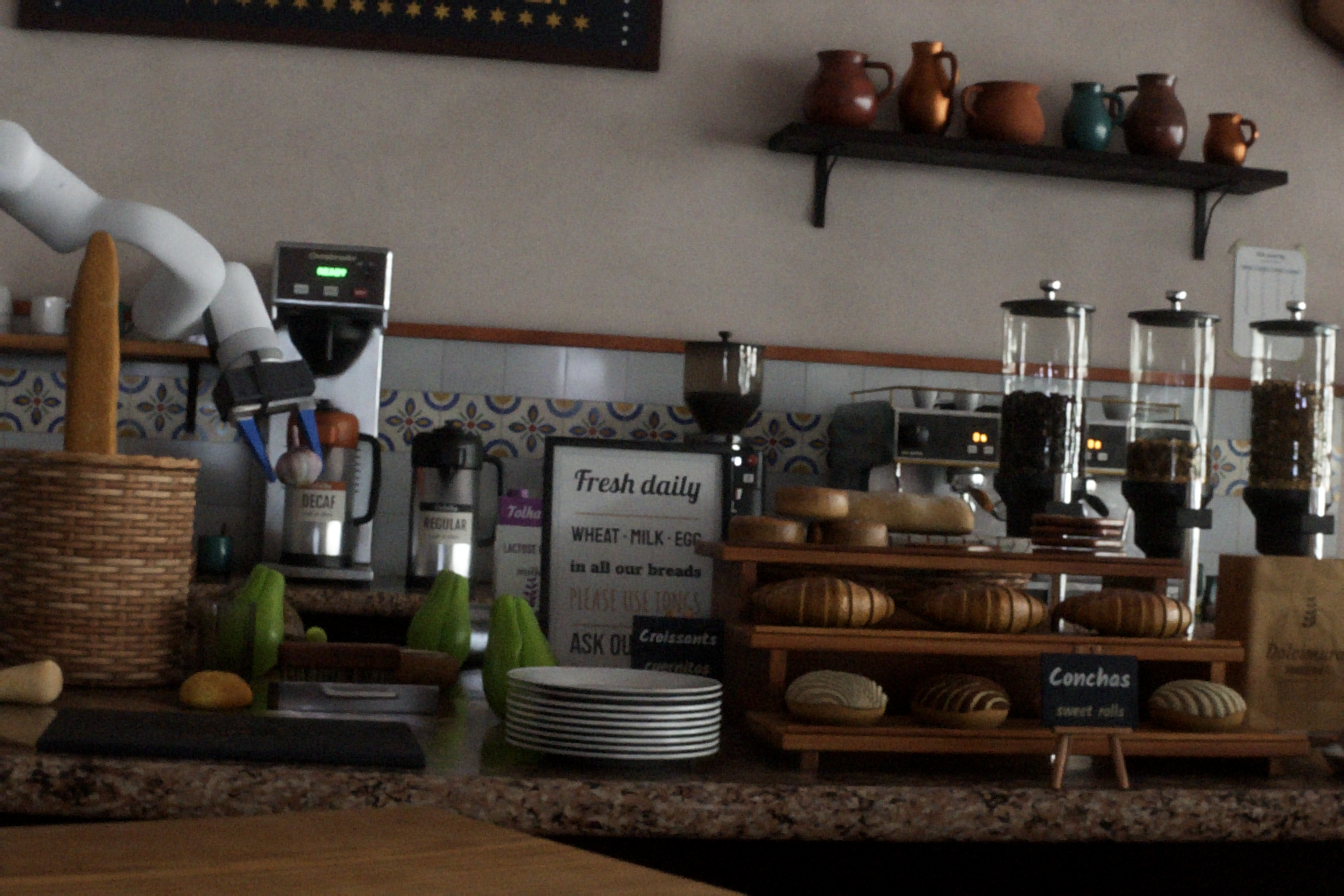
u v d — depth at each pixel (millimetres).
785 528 2266
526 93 4991
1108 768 1976
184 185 4846
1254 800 1840
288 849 1009
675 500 2417
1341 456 5355
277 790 1686
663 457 2425
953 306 5171
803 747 1869
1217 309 5296
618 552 2392
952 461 4619
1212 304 5294
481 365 4952
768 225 5091
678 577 2399
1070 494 2837
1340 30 5281
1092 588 4627
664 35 5052
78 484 2186
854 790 1781
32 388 4766
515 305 4980
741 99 5083
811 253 5109
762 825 1756
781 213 5097
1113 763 1837
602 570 2384
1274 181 5074
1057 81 5228
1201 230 5284
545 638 2151
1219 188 5191
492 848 1048
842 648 2046
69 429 2191
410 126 4941
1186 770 1979
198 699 2069
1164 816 1819
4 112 4772
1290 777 1948
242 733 1836
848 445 4909
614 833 1740
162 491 2238
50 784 1653
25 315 4765
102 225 2307
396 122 4936
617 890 957
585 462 2407
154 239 2304
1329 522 2897
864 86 4927
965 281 5177
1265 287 5319
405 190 4938
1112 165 4999
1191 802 1828
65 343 4547
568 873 992
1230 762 2053
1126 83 5261
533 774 1762
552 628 2360
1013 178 5203
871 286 5134
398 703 2150
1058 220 5222
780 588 2104
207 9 4831
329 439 4426
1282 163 5336
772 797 1761
